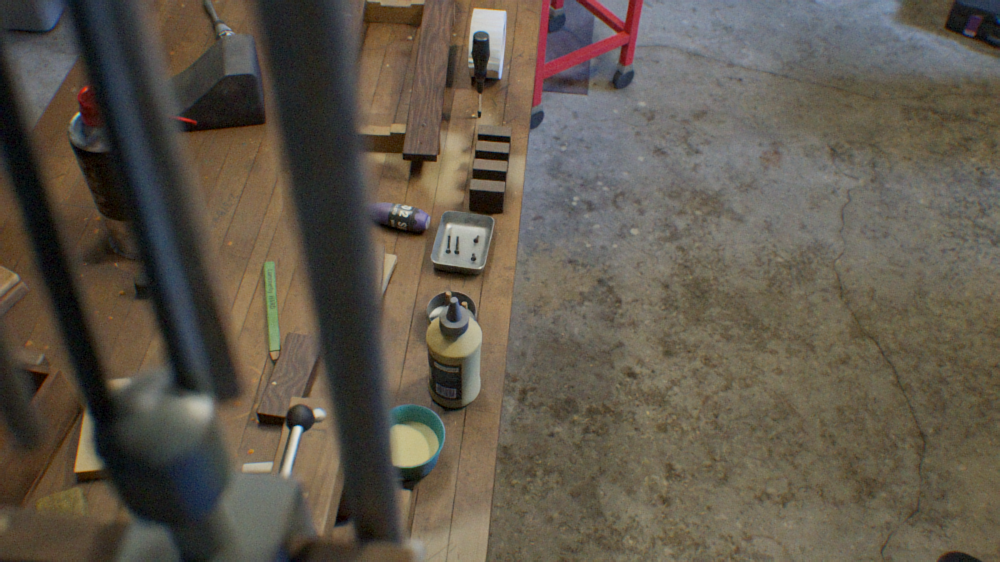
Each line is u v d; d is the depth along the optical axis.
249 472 0.308
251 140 1.434
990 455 2.125
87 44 0.205
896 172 2.730
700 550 1.954
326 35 0.165
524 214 2.571
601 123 2.831
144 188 0.220
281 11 0.159
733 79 2.990
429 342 1.062
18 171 0.210
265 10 0.160
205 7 1.653
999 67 3.077
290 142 0.183
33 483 1.041
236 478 0.307
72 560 0.301
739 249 2.512
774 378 2.242
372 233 0.211
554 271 2.439
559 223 2.553
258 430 1.105
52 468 1.065
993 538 1.993
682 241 2.524
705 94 2.937
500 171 1.346
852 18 3.231
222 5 1.659
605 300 2.381
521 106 1.509
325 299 0.219
